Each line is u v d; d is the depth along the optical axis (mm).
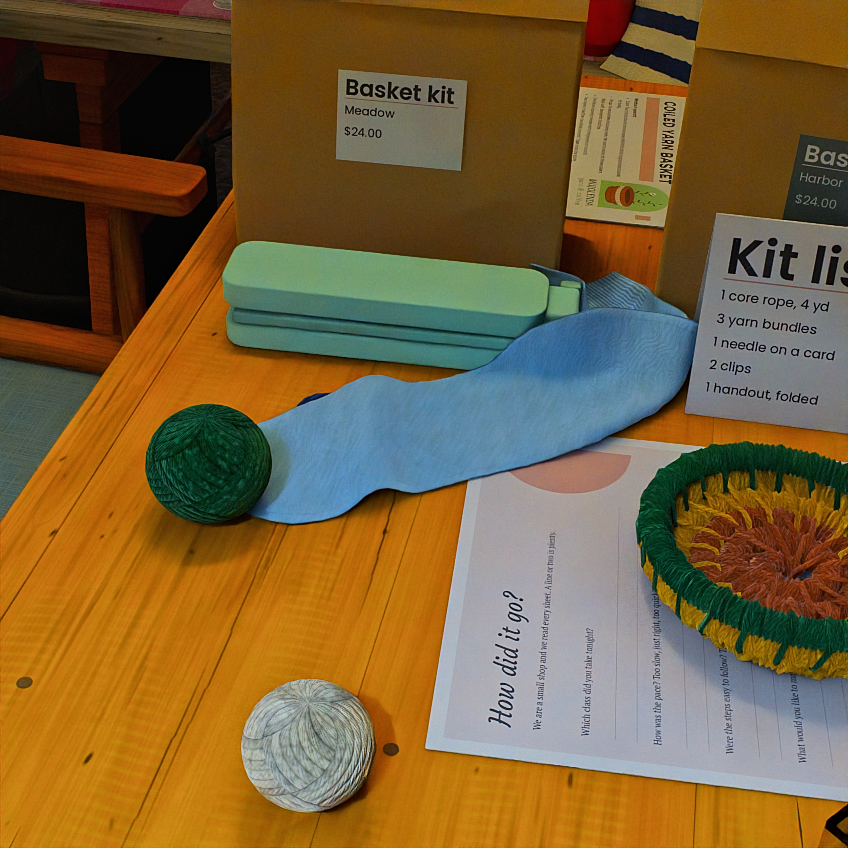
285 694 496
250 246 767
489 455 682
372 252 812
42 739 531
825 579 602
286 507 645
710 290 698
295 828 502
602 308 727
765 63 702
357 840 499
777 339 702
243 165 786
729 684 568
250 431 618
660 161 965
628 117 1024
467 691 559
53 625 580
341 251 767
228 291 739
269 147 780
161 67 2018
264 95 766
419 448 685
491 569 618
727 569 607
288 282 737
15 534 625
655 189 929
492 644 580
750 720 552
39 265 2123
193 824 502
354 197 789
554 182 770
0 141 1204
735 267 692
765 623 548
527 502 658
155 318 777
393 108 760
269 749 484
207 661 567
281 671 564
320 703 491
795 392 710
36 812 503
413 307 727
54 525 631
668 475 625
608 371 733
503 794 519
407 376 741
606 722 548
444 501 657
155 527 633
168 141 2088
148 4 1226
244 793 514
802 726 551
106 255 1387
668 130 1008
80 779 516
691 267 761
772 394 712
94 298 1414
